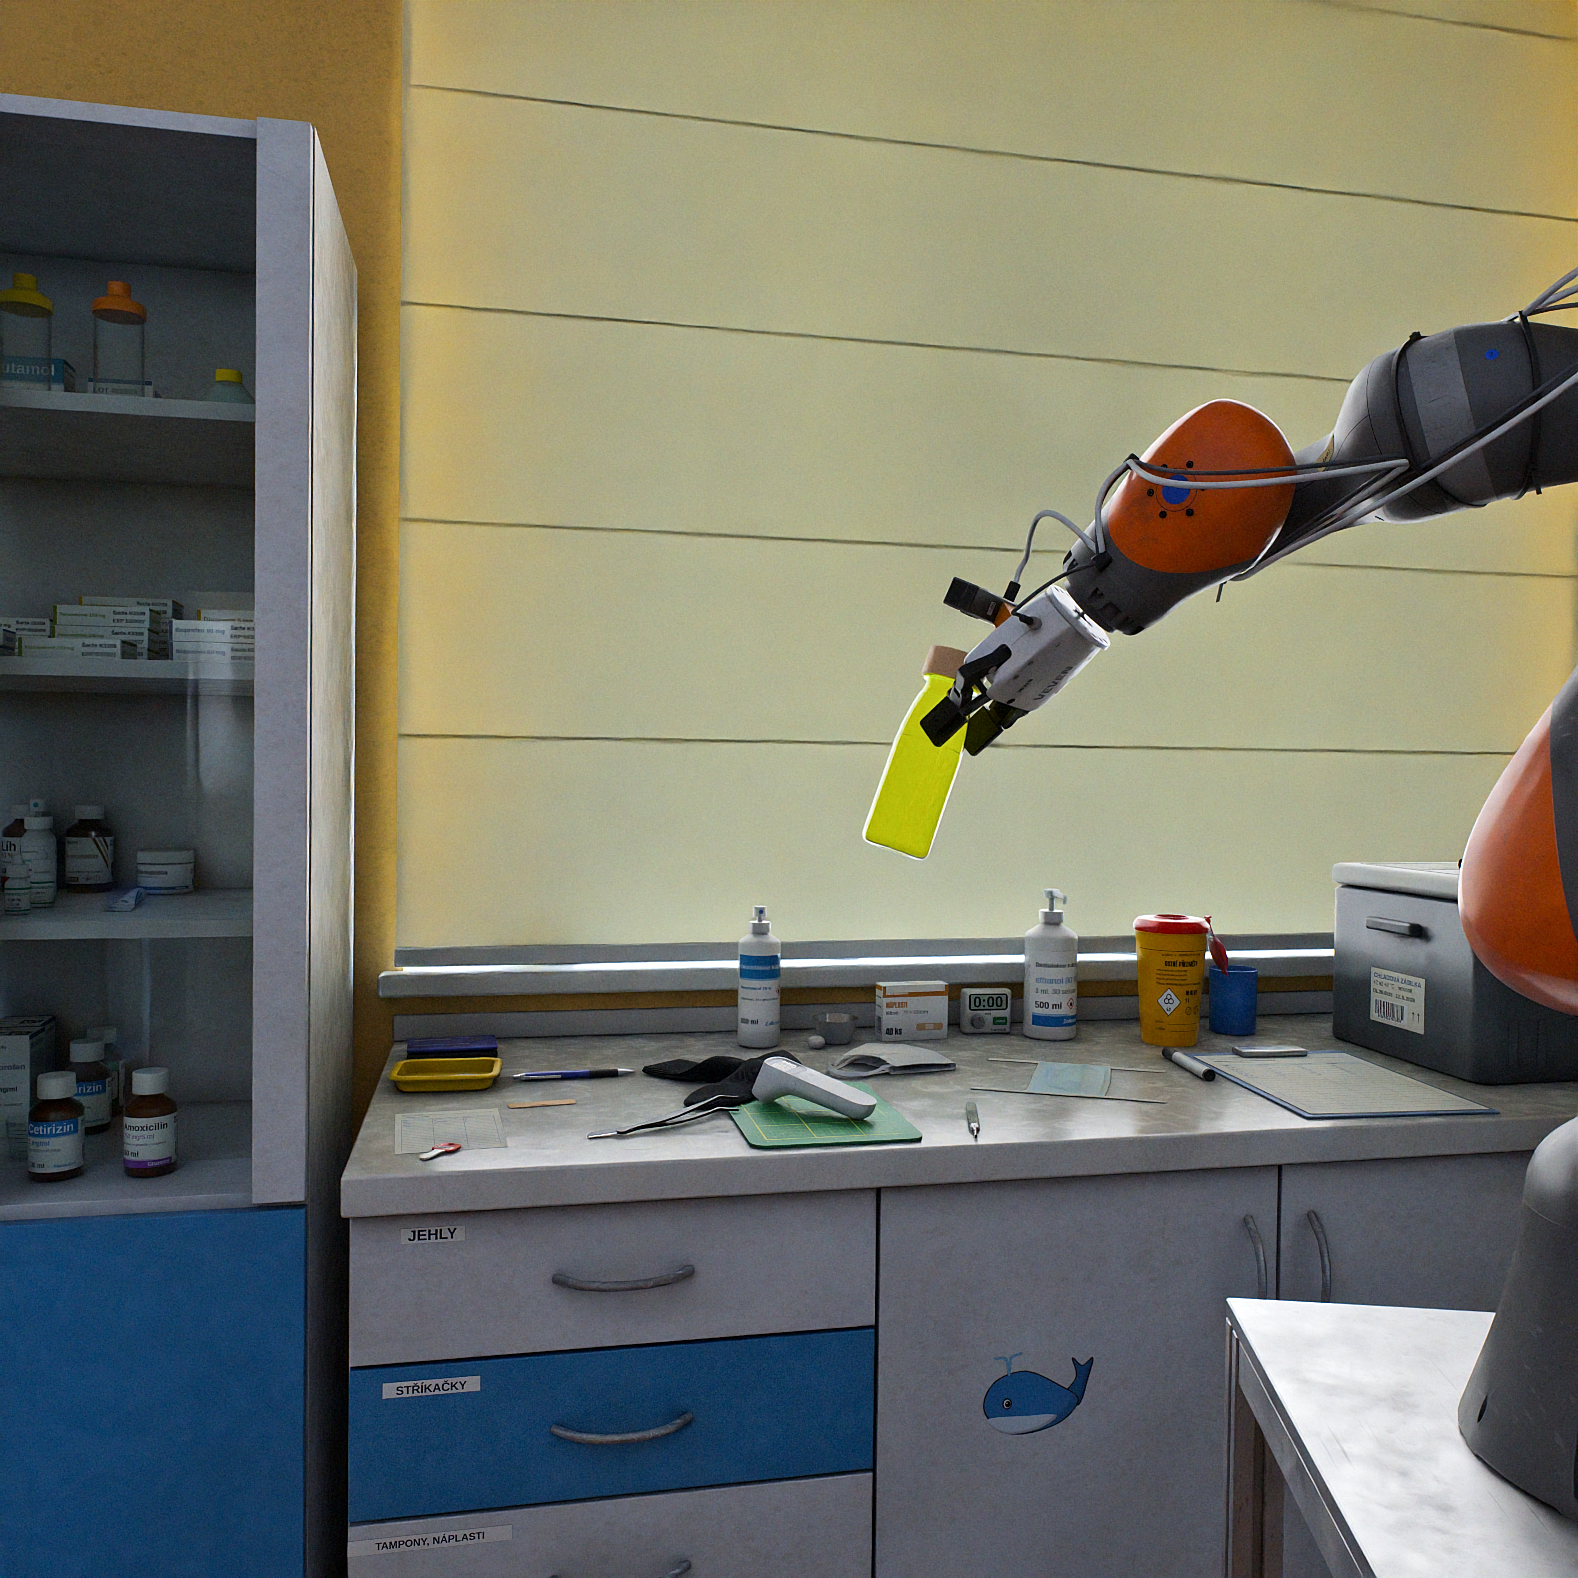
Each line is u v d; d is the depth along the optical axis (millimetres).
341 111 1727
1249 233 1988
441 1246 1221
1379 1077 1598
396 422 1750
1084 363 1935
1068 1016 1812
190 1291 1298
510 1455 1238
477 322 1754
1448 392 967
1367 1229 1425
